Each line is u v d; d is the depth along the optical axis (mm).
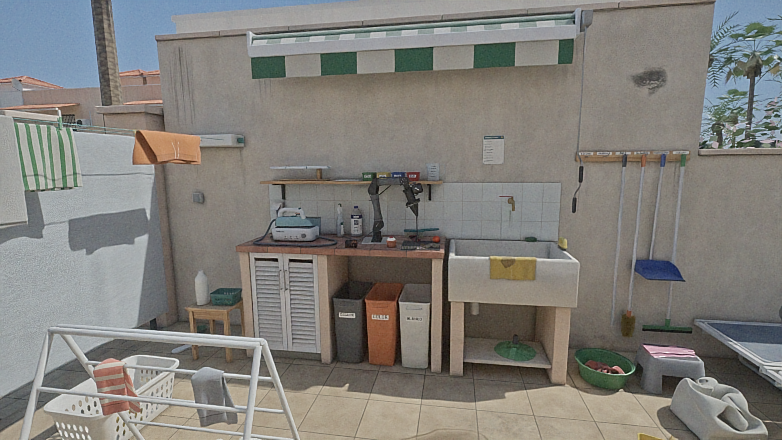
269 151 3139
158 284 2852
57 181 1936
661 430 2045
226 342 940
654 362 2380
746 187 2606
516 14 2660
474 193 2907
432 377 2569
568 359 2790
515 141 2809
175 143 2443
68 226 2180
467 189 2911
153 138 2263
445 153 2906
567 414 2181
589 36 2625
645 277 2608
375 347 2710
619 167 2719
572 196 2801
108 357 2873
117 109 3101
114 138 2465
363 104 2953
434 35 2576
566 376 2569
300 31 2944
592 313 2905
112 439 1907
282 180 2984
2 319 1863
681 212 2696
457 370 2574
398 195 3007
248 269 2743
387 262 3115
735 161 2593
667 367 2356
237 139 3054
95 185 2337
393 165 2986
